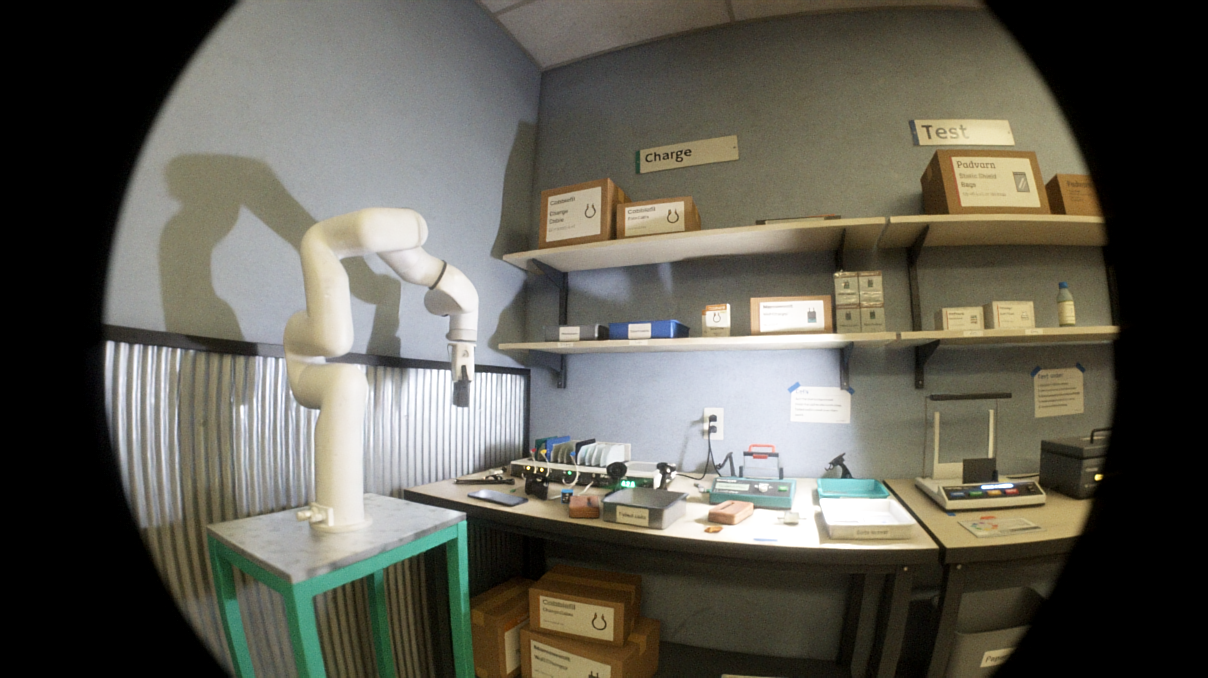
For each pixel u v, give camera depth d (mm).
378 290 1204
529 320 1911
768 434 1489
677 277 1673
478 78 1597
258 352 835
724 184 1634
